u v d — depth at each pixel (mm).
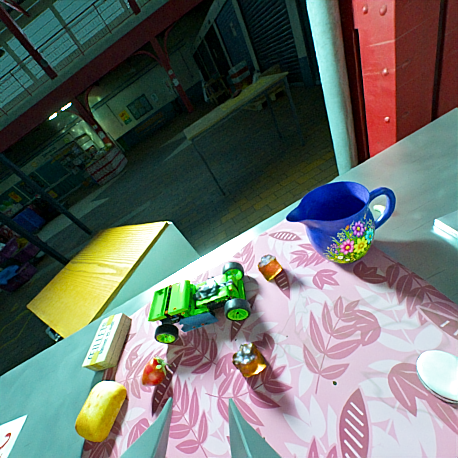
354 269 357
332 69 782
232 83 6741
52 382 534
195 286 459
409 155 474
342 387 263
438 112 771
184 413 331
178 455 297
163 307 428
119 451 340
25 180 3729
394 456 209
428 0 585
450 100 755
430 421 213
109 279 936
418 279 302
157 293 467
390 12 592
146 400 377
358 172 517
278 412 276
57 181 12912
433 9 599
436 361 224
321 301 347
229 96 8551
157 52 9839
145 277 963
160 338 427
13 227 3073
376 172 487
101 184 8542
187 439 305
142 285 950
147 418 354
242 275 449
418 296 288
